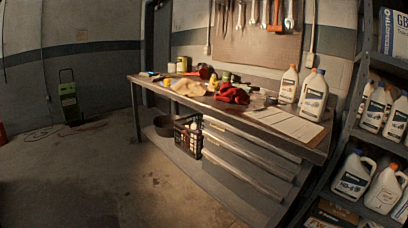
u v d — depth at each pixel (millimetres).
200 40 1573
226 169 695
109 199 1033
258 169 583
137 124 1794
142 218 933
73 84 1988
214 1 1295
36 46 1486
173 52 2002
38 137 1623
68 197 926
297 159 428
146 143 1893
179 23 1773
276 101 761
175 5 1751
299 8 767
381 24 293
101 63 2437
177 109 2154
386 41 300
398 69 288
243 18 1110
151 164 1528
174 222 939
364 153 646
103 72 2521
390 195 319
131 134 2071
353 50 607
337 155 526
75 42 1971
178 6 1711
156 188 1232
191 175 1140
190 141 1401
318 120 551
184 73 1739
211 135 726
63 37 1786
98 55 2347
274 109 681
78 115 2100
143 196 1130
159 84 1101
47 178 1025
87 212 861
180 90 882
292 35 869
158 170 1454
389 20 253
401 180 354
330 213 612
